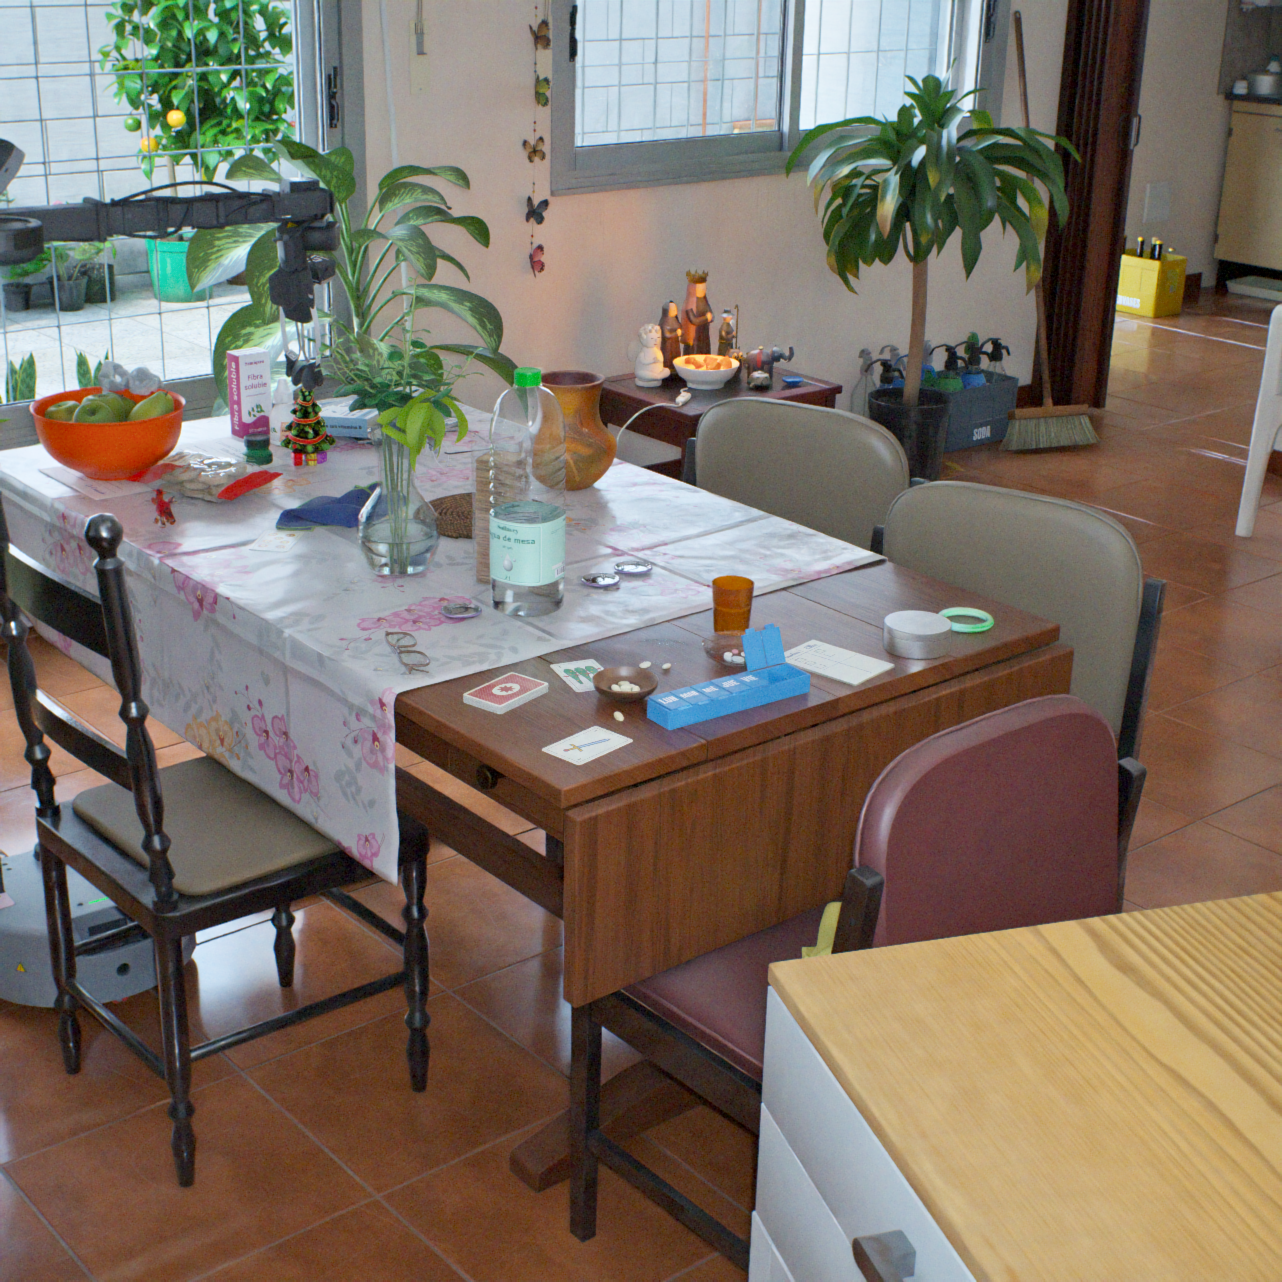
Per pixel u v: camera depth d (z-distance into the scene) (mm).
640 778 2243
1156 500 5831
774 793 2360
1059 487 5935
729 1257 2353
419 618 2651
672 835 2265
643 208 5505
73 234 2819
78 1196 2673
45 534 3148
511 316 5320
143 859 2640
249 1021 3088
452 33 4938
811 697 2426
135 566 2904
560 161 5264
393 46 4841
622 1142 2813
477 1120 2856
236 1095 2901
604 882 2215
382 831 2499
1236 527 5601
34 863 3224
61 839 2724
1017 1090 1591
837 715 2438
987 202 5416
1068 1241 1415
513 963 3270
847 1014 1692
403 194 4679
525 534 2611
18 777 3894
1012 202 5755
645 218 5520
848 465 3358
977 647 2598
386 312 5058
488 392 5346
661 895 2284
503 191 5181
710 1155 2790
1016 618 2704
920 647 2546
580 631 2617
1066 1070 1620
